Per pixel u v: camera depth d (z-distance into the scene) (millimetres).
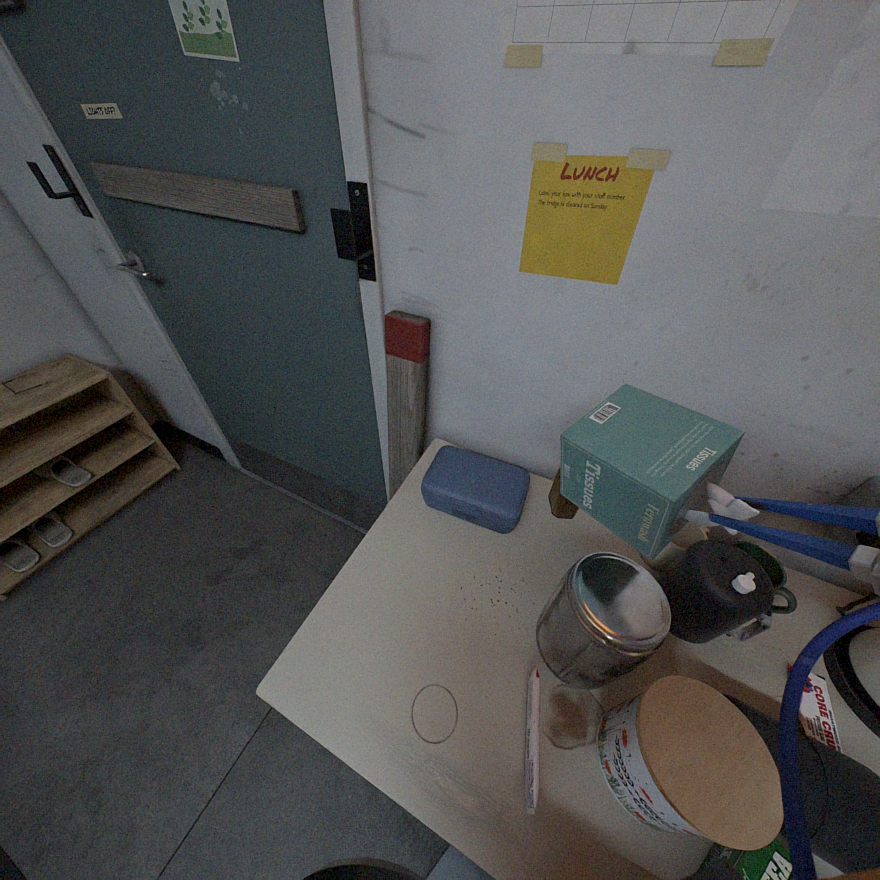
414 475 811
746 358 501
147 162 795
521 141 466
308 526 1538
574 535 706
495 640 567
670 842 416
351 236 589
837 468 534
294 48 522
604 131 424
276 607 1294
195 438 1789
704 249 449
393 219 612
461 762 463
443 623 584
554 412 706
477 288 619
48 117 852
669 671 540
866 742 484
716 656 556
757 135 373
